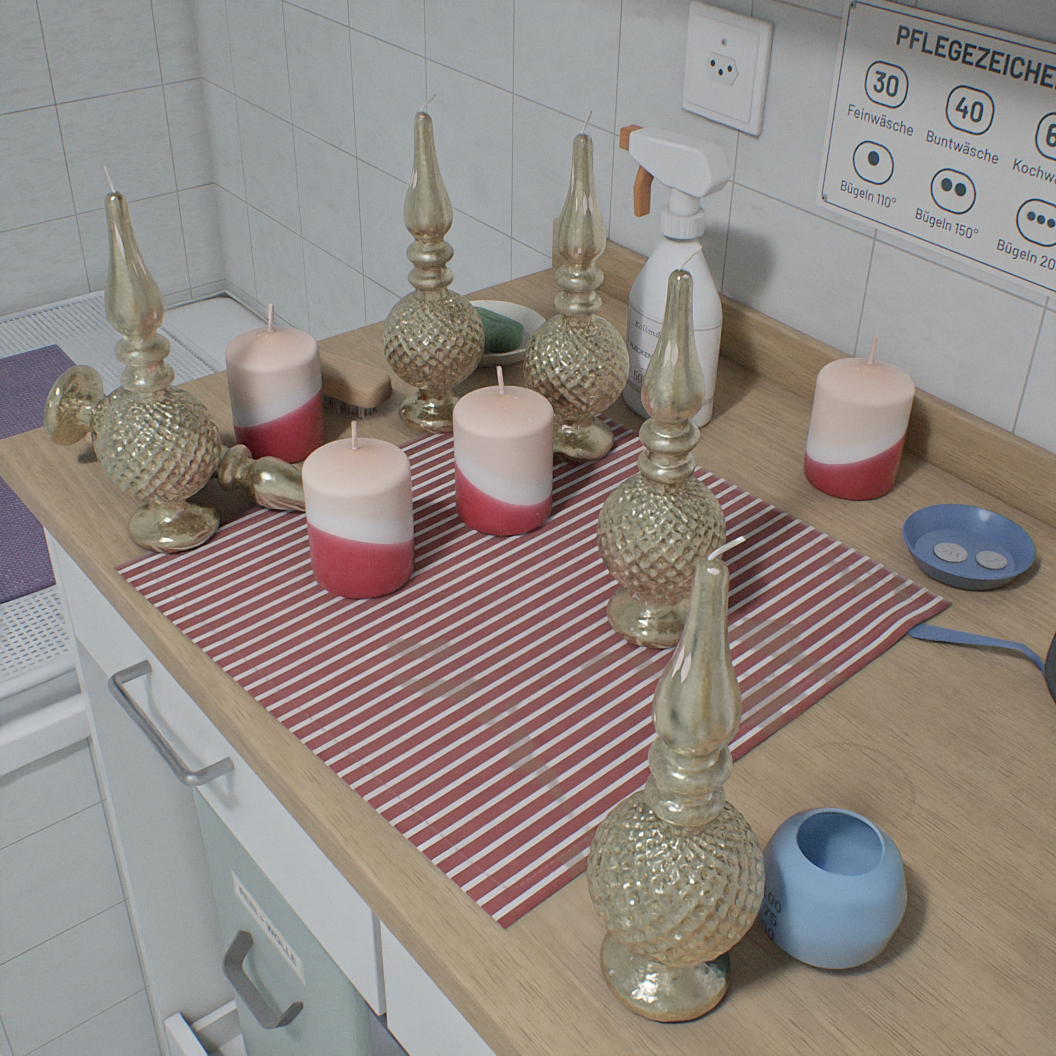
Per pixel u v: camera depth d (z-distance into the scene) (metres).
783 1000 0.633
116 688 0.965
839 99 0.994
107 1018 1.487
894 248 1.006
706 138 1.120
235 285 1.985
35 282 1.820
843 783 0.751
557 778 0.748
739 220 1.123
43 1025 1.428
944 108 0.926
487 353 1.166
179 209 1.905
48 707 1.256
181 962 1.437
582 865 0.696
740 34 1.042
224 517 0.958
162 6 1.756
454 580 0.898
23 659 1.231
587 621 0.864
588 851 0.704
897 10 0.929
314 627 0.854
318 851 0.827
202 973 1.467
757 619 0.869
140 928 1.374
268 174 1.776
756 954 0.654
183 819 1.338
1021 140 0.888
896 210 0.988
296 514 0.960
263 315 1.943
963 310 0.976
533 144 1.307
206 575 0.898
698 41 1.079
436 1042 0.776
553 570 0.909
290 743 0.770
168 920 1.393
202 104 1.854
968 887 0.691
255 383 0.973
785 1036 0.617
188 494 0.898
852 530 0.958
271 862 0.917
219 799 0.966
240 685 0.808
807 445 1.002
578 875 0.692
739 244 1.132
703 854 0.569
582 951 0.654
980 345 0.974
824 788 0.747
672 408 0.752
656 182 1.187
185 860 1.367
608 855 0.586
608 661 0.832
